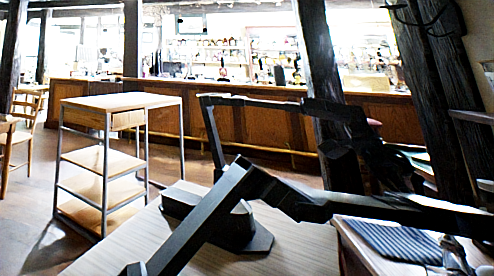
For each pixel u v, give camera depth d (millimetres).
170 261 397
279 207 391
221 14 5769
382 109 3039
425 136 1043
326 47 2158
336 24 4781
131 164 1982
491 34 787
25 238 1724
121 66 5701
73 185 2013
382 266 561
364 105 3113
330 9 5069
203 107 874
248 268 629
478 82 835
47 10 6356
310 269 632
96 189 1963
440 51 949
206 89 3745
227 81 3915
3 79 3221
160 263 406
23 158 3078
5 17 7928
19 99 7293
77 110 2086
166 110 3866
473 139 852
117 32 6544
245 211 747
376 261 575
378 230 675
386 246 615
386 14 4758
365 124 630
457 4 886
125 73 4265
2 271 1454
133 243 701
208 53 5494
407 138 2906
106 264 626
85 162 1990
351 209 407
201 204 442
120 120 1929
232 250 680
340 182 1914
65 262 1533
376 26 4267
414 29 1054
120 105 2018
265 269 628
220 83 3634
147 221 799
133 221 797
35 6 6400
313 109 691
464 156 886
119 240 711
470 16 846
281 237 746
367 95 3114
